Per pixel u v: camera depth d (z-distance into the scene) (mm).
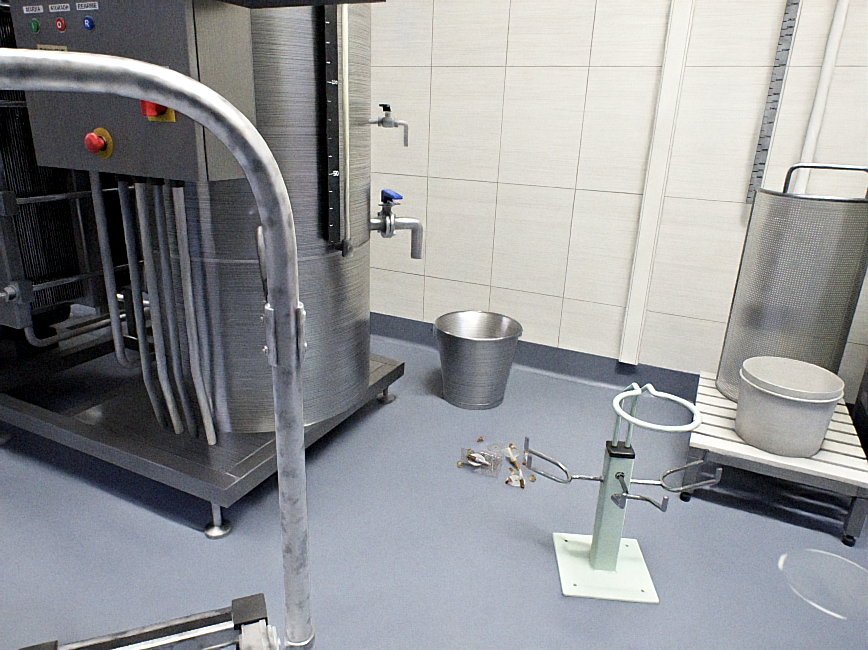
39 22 1195
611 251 2135
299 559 739
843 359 1912
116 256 1787
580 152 2087
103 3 1109
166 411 1676
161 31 1068
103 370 2275
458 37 2160
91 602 1220
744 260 1781
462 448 1828
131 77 517
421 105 2294
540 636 1176
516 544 1427
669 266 2064
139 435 1551
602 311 2210
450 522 1495
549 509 1558
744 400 1545
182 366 1460
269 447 1516
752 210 1733
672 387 2173
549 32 2023
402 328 2615
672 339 2128
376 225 1804
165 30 1064
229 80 1151
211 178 1152
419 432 1911
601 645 1161
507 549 1409
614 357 2238
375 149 2432
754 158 1865
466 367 1999
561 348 2319
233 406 1555
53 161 1295
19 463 1677
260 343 1505
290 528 721
